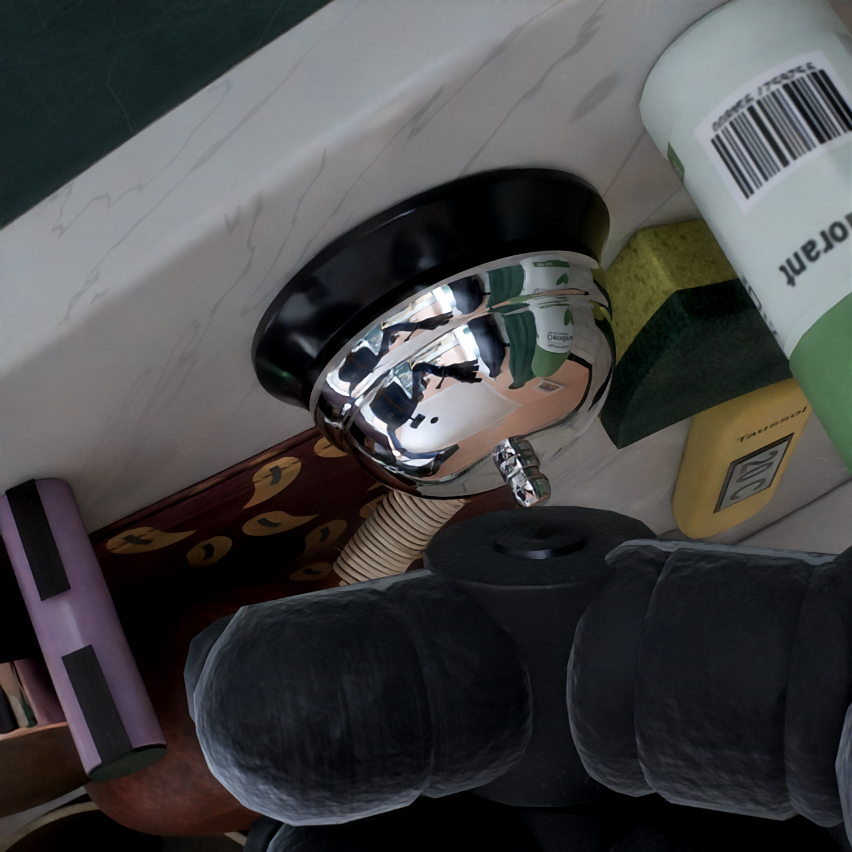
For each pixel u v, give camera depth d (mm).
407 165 266
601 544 92
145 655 380
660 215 333
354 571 398
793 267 250
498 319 278
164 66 280
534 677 88
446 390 278
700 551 88
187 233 258
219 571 410
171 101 278
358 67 252
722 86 258
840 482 693
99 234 264
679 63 264
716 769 83
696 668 82
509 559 91
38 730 305
